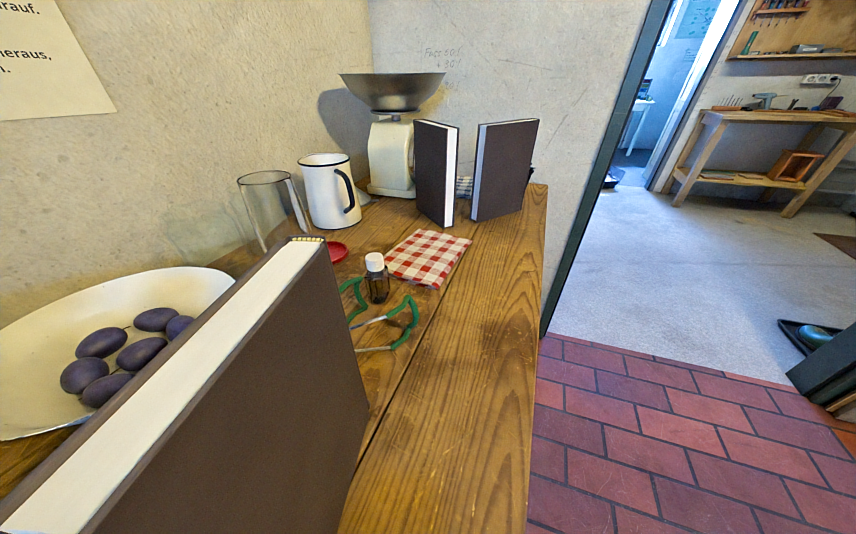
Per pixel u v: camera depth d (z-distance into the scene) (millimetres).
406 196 787
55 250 378
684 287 1748
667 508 869
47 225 368
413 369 343
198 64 485
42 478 73
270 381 124
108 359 356
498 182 635
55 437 282
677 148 2846
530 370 340
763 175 2643
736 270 1889
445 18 817
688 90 2882
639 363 1300
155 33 426
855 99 2298
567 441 1030
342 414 216
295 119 698
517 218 691
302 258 163
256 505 120
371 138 740
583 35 745
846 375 1044
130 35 402
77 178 383
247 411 111
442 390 320
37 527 66
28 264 360
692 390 1188
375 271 408
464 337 383
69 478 74
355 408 247
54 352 337
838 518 846
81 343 337
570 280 1819
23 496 70
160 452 77
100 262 422
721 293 1698
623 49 736
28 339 328
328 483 197
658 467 959
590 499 890
